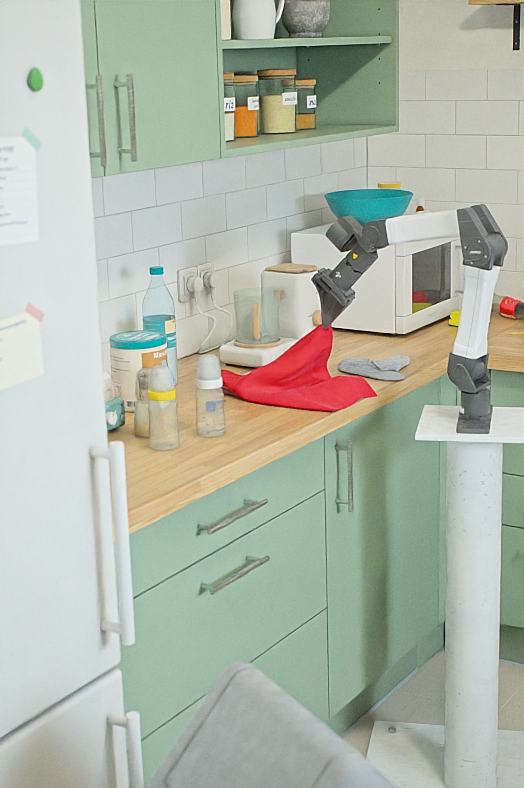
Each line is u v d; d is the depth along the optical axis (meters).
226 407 2.938
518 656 3.643
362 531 3.126
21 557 1.983
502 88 3.822
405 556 3.343
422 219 2.785
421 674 3.626
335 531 3.013
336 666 3.095
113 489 2.074
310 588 2.945
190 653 2.570
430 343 3.494
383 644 3.295
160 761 2.527
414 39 3.945
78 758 2.157
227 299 3.558
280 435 2.716
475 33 3.836
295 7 3.352
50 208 1.947
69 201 1.980
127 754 2.434
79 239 2.009
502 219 3.916
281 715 1.721
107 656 2.190
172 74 2.714
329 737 1.652
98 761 2.203
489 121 3.867
